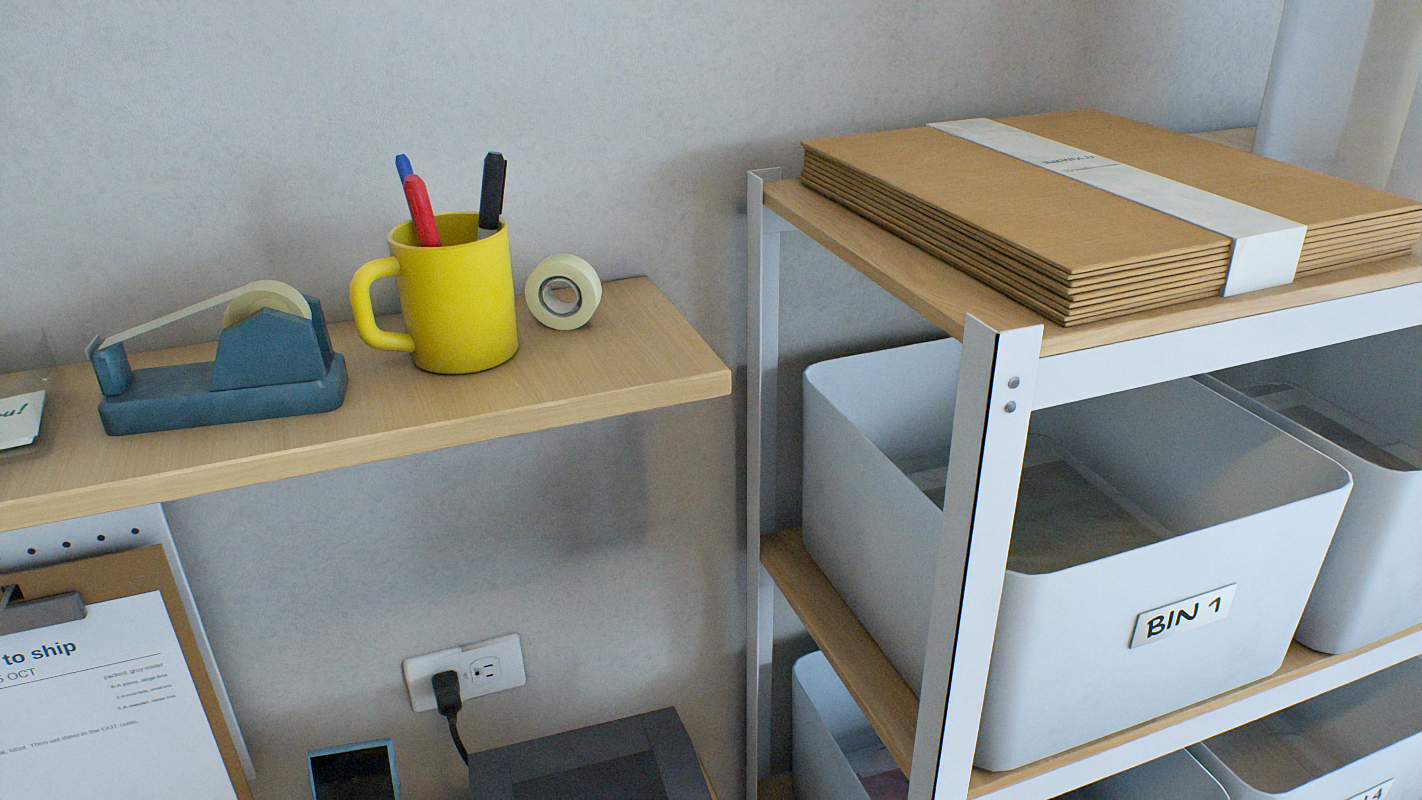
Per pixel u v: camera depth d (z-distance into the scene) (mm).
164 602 774
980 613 605
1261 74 983
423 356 674
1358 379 1044
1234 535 666
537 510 910
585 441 895
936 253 638
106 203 671
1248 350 590
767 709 1096
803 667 1067
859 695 781
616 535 955
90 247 680
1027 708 674
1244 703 784
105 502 564
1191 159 718
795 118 827
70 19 616
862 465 783
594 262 821
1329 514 699
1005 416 537
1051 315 543
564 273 719
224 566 824
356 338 736
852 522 824
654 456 929
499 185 661
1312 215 597
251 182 699
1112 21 893
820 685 1091
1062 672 668
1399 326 635
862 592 833
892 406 940
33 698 768
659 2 745
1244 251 563
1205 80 961
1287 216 596
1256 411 810
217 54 656
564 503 917
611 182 795
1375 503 726
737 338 903
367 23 680
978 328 525
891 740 739
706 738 1130
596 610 988
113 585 753
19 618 728
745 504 994
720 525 995
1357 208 609
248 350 608
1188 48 937
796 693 1037
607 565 967
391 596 896
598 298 734
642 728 913
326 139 705
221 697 857
